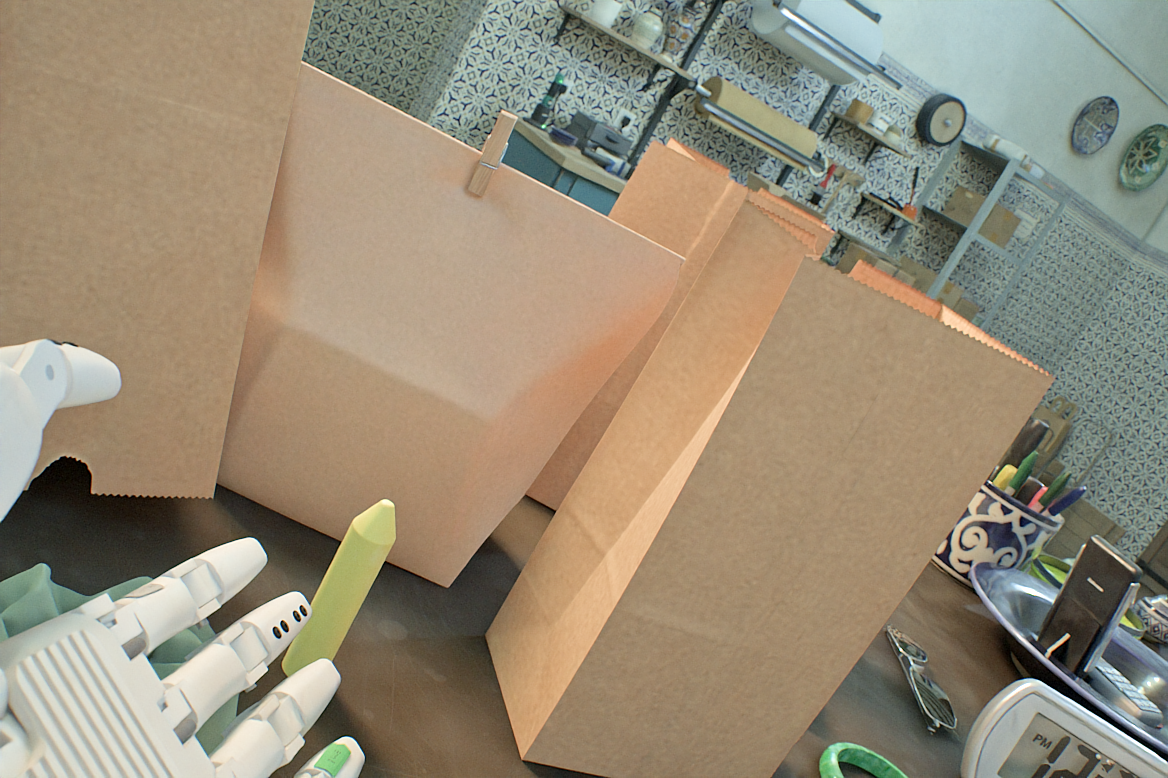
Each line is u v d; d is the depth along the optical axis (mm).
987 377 407
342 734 389
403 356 488
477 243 501
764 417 393
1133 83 5451
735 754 460
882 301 389
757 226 431
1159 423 5744
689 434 435
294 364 479
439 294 495
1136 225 6036
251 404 484
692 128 4520
